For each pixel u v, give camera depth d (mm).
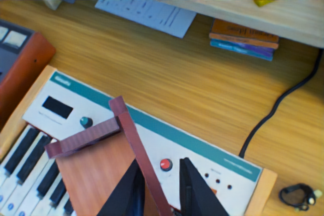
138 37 529
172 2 354
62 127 415
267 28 316
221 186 347
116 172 136
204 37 504
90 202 134
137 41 526
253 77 460
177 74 486
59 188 387
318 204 378
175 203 349
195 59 491
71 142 127
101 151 138
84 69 524
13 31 501
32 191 405
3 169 425
